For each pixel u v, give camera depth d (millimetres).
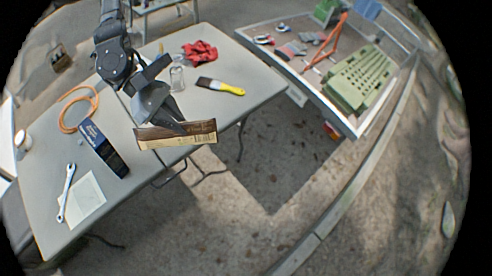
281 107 1766
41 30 2082
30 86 1566
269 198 1437
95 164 622
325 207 1456
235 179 1462
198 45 850
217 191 1413
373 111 1079
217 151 1528
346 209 1347
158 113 392
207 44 872
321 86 1080
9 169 965
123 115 709
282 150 1598
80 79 1660
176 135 456
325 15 1336
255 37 1154
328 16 1271
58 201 544
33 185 541
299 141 1652
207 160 1491
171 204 1337
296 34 1279
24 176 543
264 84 845
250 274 1215
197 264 1204
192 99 769
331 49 1276
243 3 2533
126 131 685
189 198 1369
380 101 1136
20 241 540
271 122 1688
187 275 1165
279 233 1346
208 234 1292
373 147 1659
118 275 1085
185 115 738
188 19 2190
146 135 448
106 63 288
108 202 581
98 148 438
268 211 1399
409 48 3348
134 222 1251
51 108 681
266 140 1615
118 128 686
